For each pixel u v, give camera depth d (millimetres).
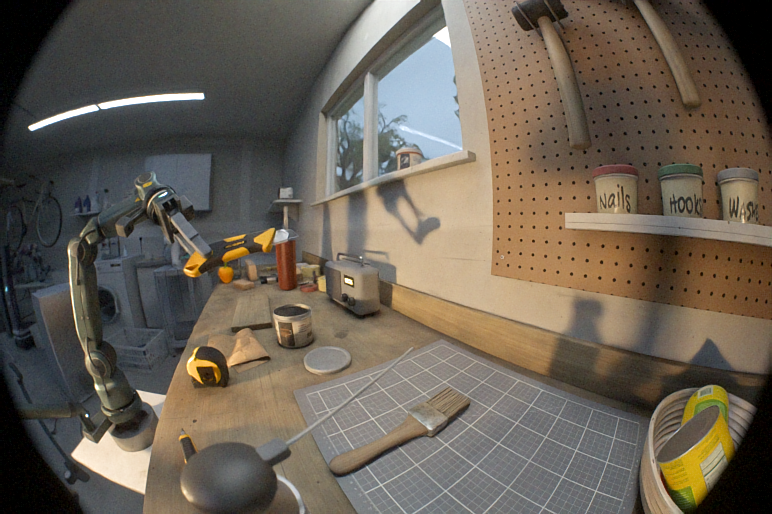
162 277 1715
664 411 89
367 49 830
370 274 665
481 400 296
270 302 786
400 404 305
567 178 292
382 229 814
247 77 1328
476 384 339
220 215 2492
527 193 358
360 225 956
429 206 609
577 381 271
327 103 1316
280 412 271
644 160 175
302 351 464
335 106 1319
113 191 1514
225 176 2470
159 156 1696
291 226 2334
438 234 589
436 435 237
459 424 252
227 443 70
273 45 1043
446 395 300
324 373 383
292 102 1884
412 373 389
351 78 1051
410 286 701
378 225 835
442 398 294
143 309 1646
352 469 179
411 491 154
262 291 924
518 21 236
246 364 380
